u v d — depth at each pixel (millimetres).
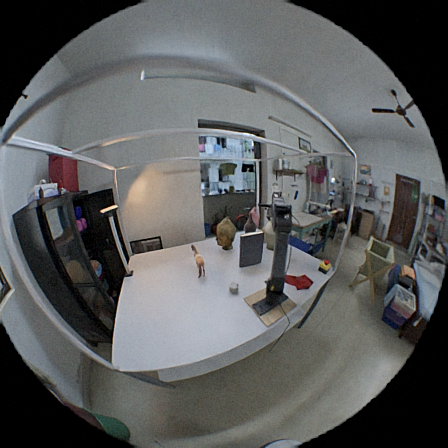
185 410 283
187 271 854
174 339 401
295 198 2097
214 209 3486
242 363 717
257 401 342
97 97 615
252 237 802
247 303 573
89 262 527
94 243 975
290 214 511
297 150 699
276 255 528
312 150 2029
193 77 1176
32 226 264
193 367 577
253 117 1409
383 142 1087
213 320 500
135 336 381
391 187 1312
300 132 1786
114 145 956
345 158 2619
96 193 928
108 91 647
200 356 335
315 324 899
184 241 1571
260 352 793
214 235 3322
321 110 1572
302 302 513
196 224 1568
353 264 1550
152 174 1220
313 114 207
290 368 559
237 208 3743
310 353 623
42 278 330
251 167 3287
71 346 334
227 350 357
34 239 282
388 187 1413
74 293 507
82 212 926
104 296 598
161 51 520
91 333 575
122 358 261
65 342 298
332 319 860
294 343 787
